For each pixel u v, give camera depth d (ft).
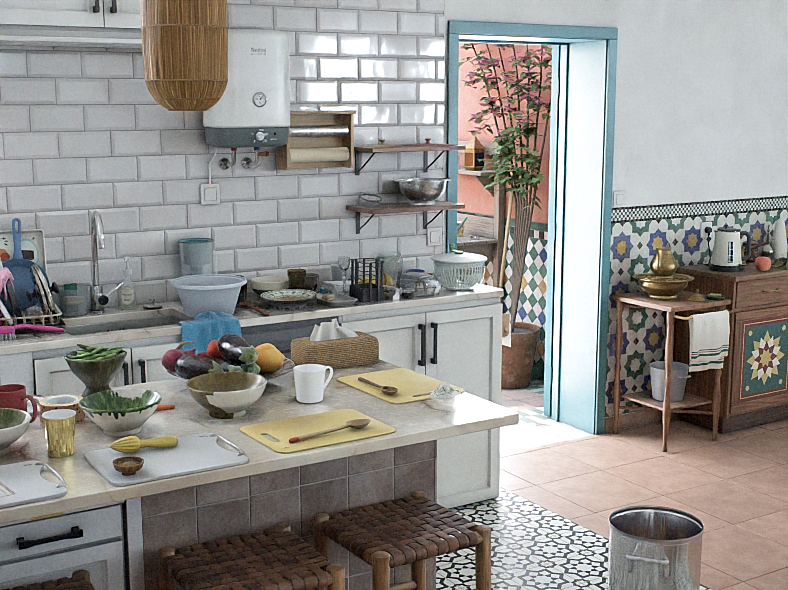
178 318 14.169
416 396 10.039
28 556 8.599
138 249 14.435
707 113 19.546
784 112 20.602
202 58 8.862
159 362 13.083
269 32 14.095
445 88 16.567
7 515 7.299
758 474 17.216
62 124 13.681
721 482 16.864
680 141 19.301
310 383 9.737
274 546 8.959
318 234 15.806
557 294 19.741
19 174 13.501
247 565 8.614
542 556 14.143
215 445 8.542
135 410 8.674
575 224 19.151
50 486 7.642
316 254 15.838
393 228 16.458
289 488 9.680
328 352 10.985
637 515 13.275
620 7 18.126
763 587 13.245
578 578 13.494
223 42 9.244
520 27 17.065
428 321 14.992
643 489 16.563
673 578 12.323
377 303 14.587
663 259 18.455
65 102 13.670
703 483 16.821
